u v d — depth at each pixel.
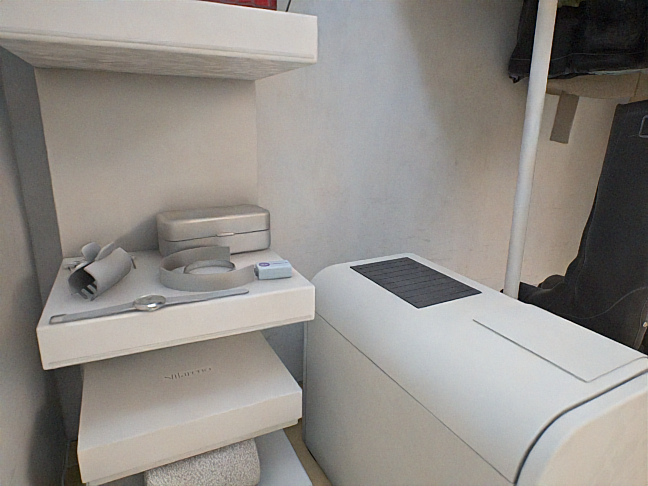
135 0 0.387
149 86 0.625
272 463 0.663
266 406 0.569
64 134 0.595
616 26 0.755
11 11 0.353
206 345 0.702
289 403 0.585
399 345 0.529
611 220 0.652
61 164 0.602
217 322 0.499
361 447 0.614
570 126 0.986
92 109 0.602
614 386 0.431
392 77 0.871
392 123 0.901
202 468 0.550
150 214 0.669
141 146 0.640
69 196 0.616
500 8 0.936
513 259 0.746
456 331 0.524
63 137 0.596
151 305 0.458
